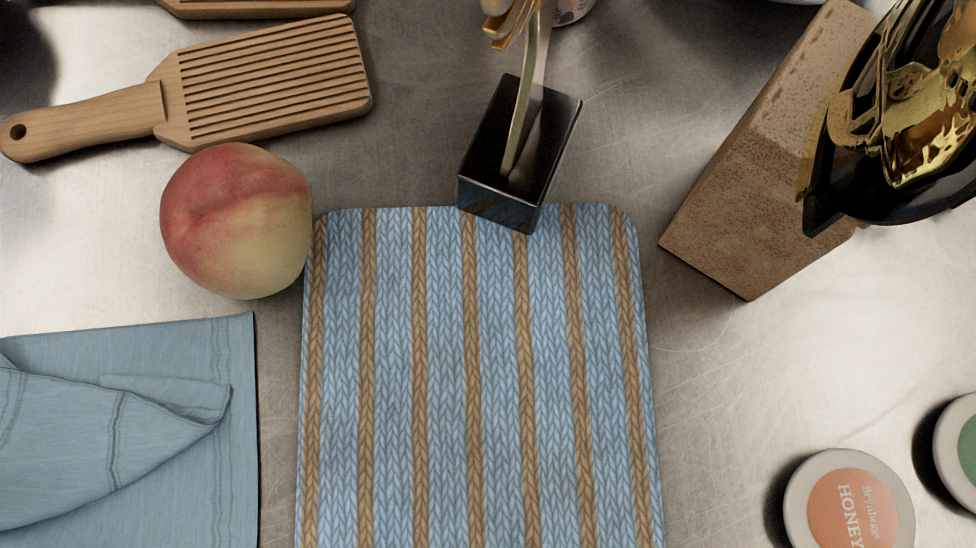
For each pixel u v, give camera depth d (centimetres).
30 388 39.9
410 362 40.9
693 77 46.6
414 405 40.2
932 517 39.1
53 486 37.7
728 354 41.6
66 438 39.2
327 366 40.8
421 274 42.4
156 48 47.0
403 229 43.1
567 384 40.6
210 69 45.1
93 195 44.0
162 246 43.2
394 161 44.8
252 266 36.8
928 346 41.8
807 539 37.4
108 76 46.4
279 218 37.1
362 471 39.2
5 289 42.3
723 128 45.6
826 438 40.3
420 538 38.3
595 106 46.0
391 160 44.8
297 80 44.9
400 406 40.2
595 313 41.8
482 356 41.0
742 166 31.5
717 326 42.0
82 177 44.4
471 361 40.9
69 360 41.0
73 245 43.1
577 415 40.1
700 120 45.8
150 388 40.3
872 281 42.9
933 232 43.8
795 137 28.7
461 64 46.8
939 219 44.0
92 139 43.8
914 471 39.8
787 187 30.9
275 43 45.6
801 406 40.8
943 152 18.4
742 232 36.0
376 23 47.6
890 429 40.4
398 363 40.9
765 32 47.6
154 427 39.0
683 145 45.3
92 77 46.3
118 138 44.1
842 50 29.9
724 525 39.0
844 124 24.6
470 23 47.6
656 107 46.0
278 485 39.4
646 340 41.4
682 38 47.5
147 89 44.3
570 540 38.3
